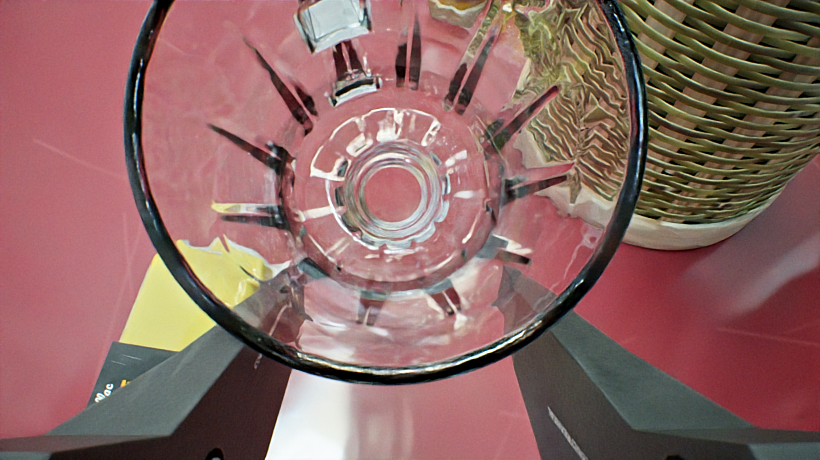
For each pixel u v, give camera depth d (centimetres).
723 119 22.9
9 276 29.4
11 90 35.3
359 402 27.1
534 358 10.6
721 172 25.5
